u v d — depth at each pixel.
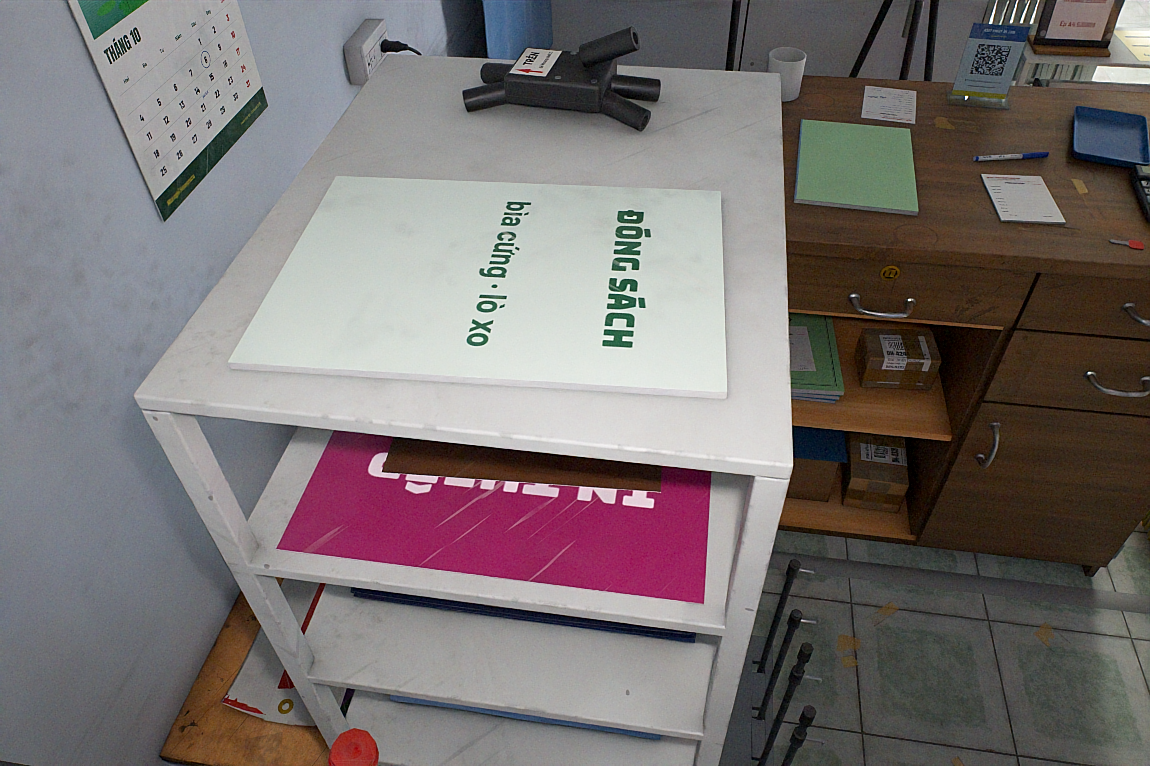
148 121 0.952
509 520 0.600
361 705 0.844
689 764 0.797
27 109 0.787
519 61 0.680
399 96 0.718
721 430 0.438
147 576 1.038
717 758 0.678
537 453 0.643
